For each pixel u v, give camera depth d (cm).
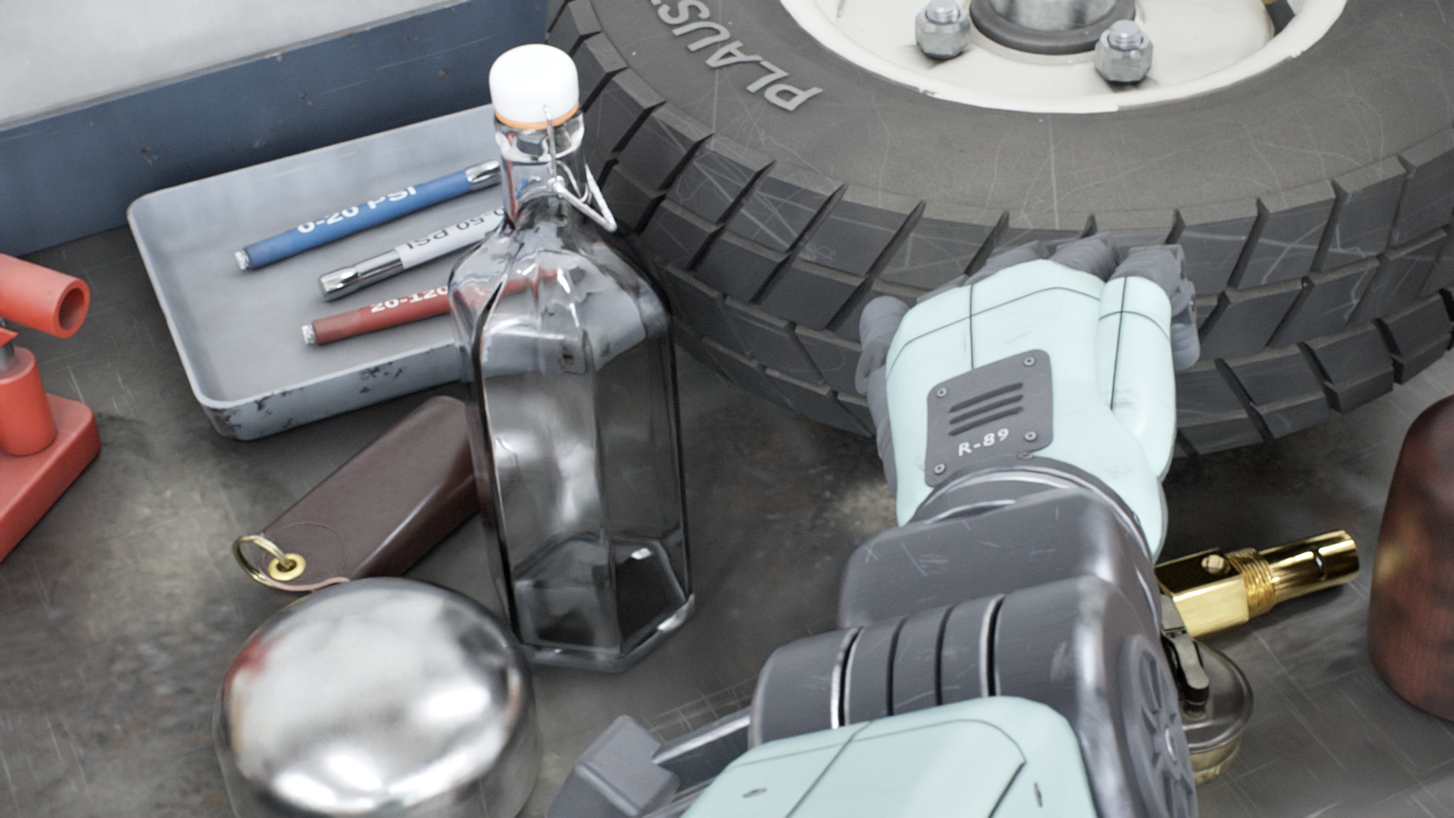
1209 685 79.4
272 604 91.1
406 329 103.7
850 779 37.1
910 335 61.7
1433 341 82.9
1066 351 58.3
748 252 80.1
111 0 109.8
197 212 109.2
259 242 107.2
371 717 78.3
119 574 92.8
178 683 88.1
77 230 110.3
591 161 86.2
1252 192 76.5
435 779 78.0
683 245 82.4
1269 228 76.0
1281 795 81.5
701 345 85.4
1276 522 92.1
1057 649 43.2
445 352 98.9
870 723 40.9
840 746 39.4
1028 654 43.4
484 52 114.7
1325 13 86.1
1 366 93.1
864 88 83.6
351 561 89.2
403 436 93.9
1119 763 42.2
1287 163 77.2
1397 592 81.9
